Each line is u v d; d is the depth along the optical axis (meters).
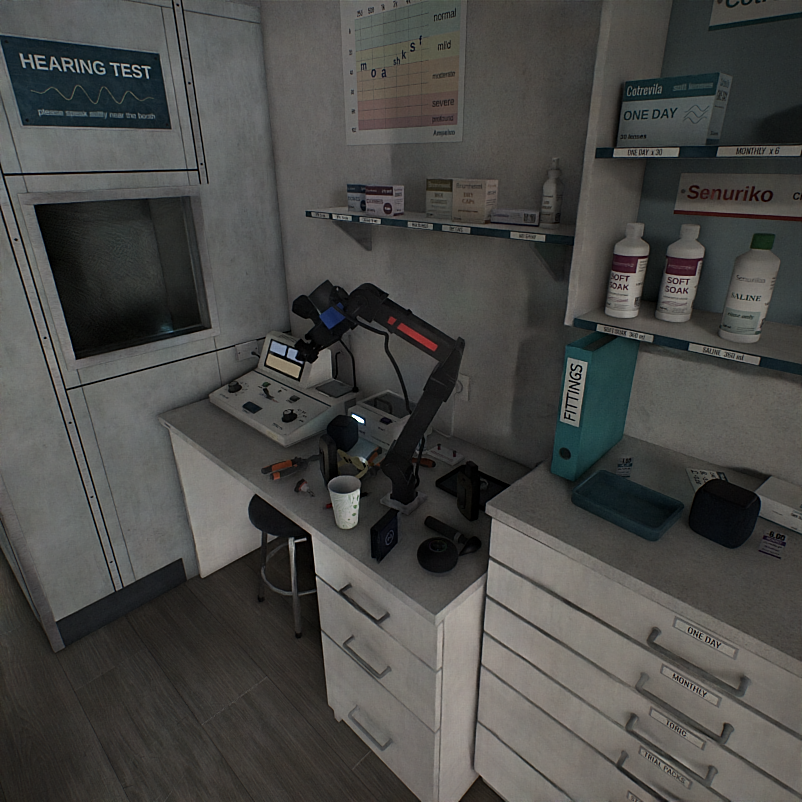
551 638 1.052
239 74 1.763
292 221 1.981
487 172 1.348
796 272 0.957
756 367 1.057
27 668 1.812
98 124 1.522
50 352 1.597
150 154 1.641
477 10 1.239
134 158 1.613
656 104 0.876
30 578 1.738
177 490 2.033
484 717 1.290
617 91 0.918
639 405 1.250
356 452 1.624
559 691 1.078
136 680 1.766
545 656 1.077
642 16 0.907
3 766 1.519
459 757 1.342
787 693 0.753
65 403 1.666
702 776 0.896
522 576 1.061
